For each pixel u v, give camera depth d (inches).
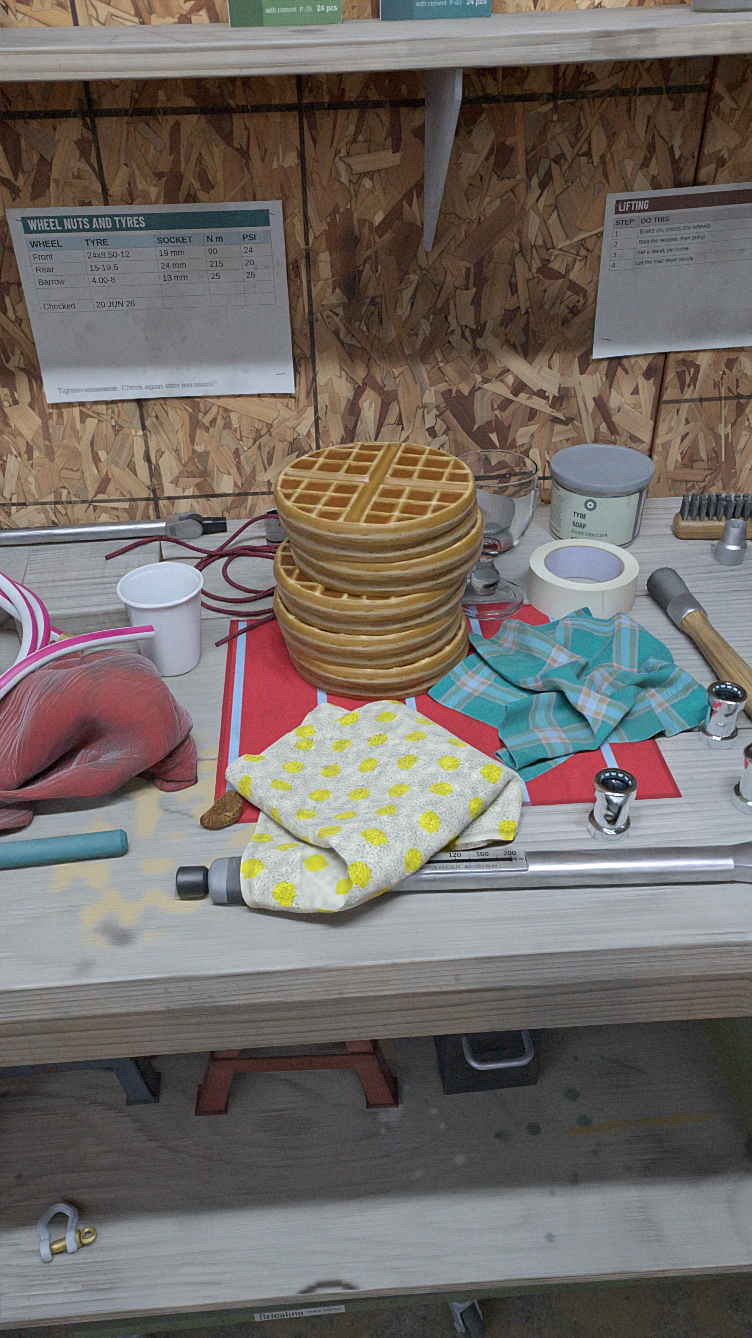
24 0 36.47
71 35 32.91
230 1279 40.38
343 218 41.18
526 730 34.05
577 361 45.23
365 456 35.68
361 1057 45.10
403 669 34.80
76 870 29.53
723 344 44.96
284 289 42.49
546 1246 41.07
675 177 41.08
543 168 40.57
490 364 45.06
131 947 27.17
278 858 28.11
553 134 39.89
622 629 37.60
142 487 47.52
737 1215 41.93
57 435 45.80
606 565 41.50
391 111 39.08
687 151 40.56
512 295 43.37
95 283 41.92
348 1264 40.70
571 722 34.08
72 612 38.46
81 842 29.48
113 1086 47.28
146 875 29.28
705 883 28.50
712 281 43.41
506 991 29.26
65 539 45.84
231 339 43.59
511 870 27.97
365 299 43.09
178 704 31.77
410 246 41.96
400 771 30.25
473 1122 45.35
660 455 48.14
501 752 32.94
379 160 40.03
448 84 32.73
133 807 31.65
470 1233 41.54
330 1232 41.70
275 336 43.62
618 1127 45.03
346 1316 51.14
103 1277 40.61
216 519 46.30
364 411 45.98
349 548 31.98
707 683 36.19
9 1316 39.62
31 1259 41.26
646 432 47.42
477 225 41.65
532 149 40.15
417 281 42.79
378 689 35.39
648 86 39.16
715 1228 41.53
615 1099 46.11
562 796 31.50
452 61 30.05
